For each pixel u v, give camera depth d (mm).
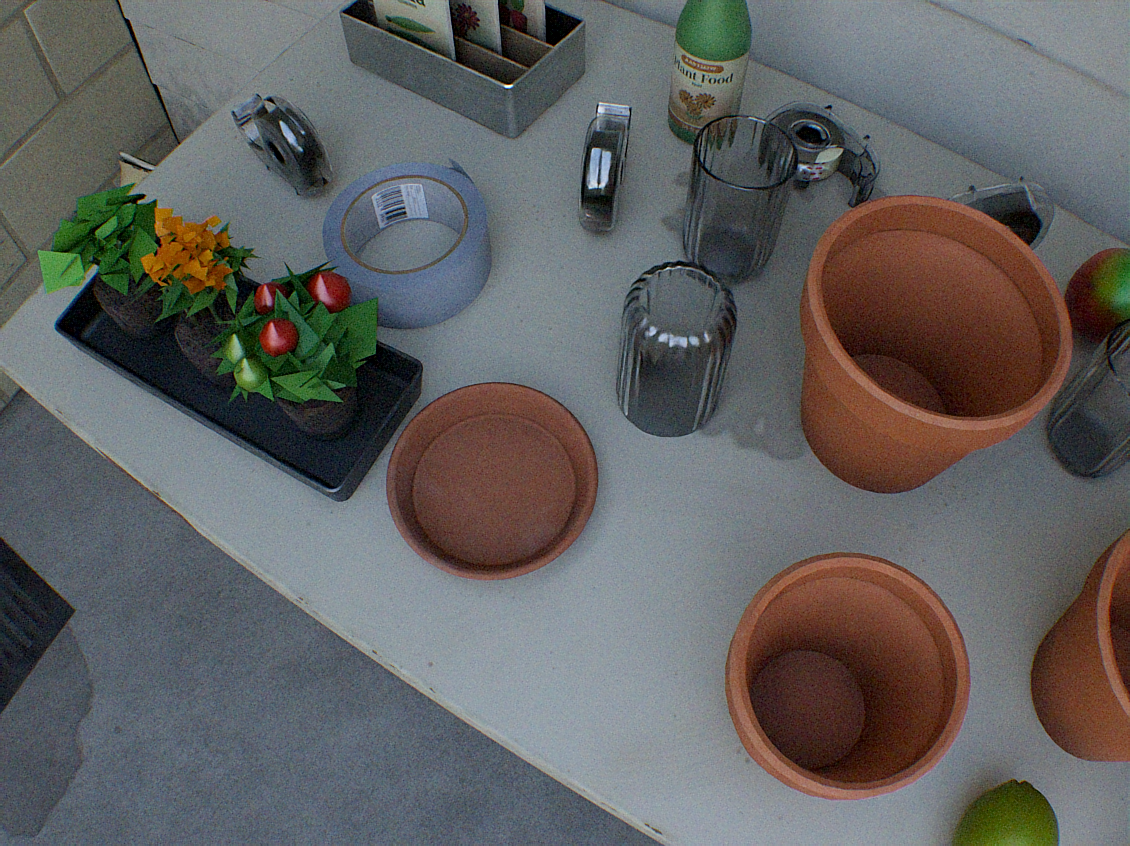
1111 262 541
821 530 537
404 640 506
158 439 565
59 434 1462
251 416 569
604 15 761
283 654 1291
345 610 513
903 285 536
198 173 676
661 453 561
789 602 434
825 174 661
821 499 547
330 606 514
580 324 606
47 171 1337
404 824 1179
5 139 1226
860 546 532
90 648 1285
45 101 1261
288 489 549
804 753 467
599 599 518
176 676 1270
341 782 1205
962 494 548
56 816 1156
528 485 543
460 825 1180
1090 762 465
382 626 509
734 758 474
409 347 598
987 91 653
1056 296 458
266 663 1284
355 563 527
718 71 613
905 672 439
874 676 468
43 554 1356
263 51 1185
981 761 469
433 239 640
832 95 716
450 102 693
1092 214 675
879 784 371
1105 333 554
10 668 1260
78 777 1188
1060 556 527
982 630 506
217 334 539
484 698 491
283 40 1141
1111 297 534
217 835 1161
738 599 517
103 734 1222
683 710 487
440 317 601
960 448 441
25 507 1395
